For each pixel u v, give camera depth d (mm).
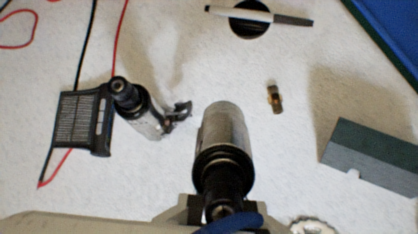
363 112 498
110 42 572
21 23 601
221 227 181
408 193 443
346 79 512
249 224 198
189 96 533
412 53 541
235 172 257
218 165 256
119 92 392
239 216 193
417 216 458
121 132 533
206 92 532
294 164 491
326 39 530
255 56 536
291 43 534
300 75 521
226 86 530
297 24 521
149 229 194
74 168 528
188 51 551
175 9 573
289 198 481
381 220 462
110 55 566
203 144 266
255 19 532
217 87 531
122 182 514
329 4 538
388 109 495
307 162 489
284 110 511
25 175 534
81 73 565
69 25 589
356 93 505
